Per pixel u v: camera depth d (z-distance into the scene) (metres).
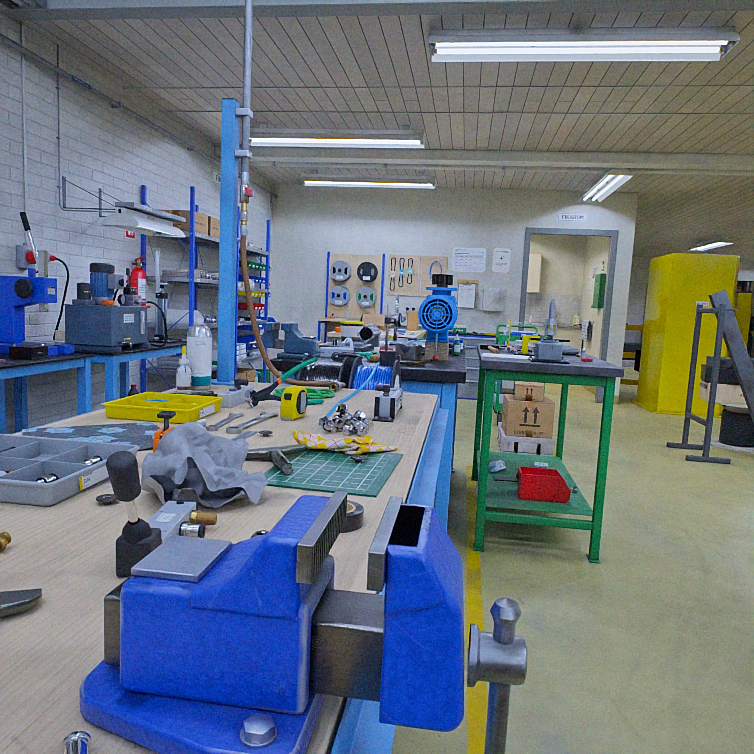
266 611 0.351
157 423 1.217
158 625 0.365
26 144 3.614
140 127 4.859
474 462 4.104
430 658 0.343
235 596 0.352
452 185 7.708
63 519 0.691
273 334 2.488
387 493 0.843
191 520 0.671
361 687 0.369
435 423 1.563
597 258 9.220
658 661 2.057
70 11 3.319
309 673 0.373
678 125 4.845
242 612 0.354
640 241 12.617
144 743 0.348
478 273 7.933
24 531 0.652
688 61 3.624
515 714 1.753
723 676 1.989
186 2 3.192
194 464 0.755
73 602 0.510
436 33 3.364
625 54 3.373
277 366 2.372
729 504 3.841
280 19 3.337
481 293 7.956
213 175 6.267
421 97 4.484
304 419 1.330
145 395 1.394
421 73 4.018
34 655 0.435
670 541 3.160
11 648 0.442
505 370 2.830
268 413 1.378
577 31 3.264
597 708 1.798
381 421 1.346
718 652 2.131
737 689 1.923
